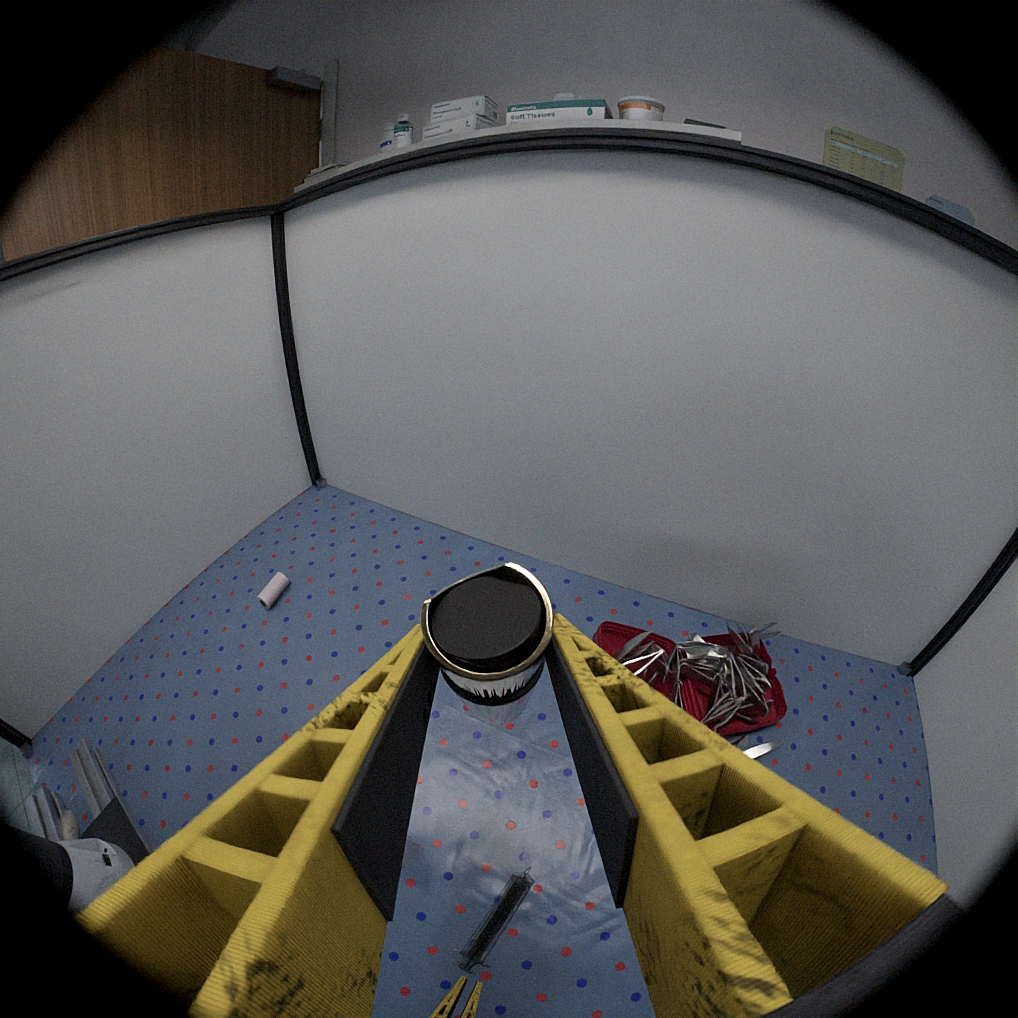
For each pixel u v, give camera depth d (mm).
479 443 613
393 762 51
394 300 530
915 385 274
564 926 241
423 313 525
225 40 578
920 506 331
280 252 545
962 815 180
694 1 306
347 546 703
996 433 225
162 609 526
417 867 292
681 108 526
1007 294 149
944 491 301
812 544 447
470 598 91
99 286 274
